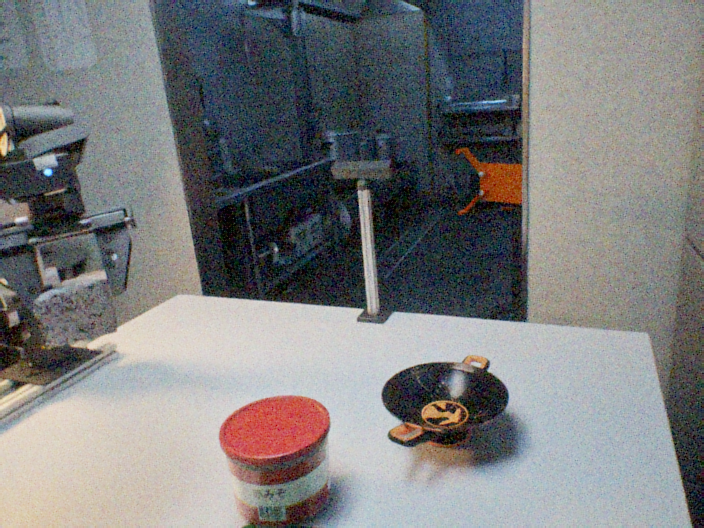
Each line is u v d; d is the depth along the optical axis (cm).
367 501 65.5
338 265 400.0
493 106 517.5
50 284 96.6
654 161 118.6
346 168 107.6
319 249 382.7
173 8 155.8
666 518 59.4
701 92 105.7
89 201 179.3
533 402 82.5
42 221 57.7
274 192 303.1
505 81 525.2
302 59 384.8
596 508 61.6
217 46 350.1
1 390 95.7
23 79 172.7
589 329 104.4
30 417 90.2
